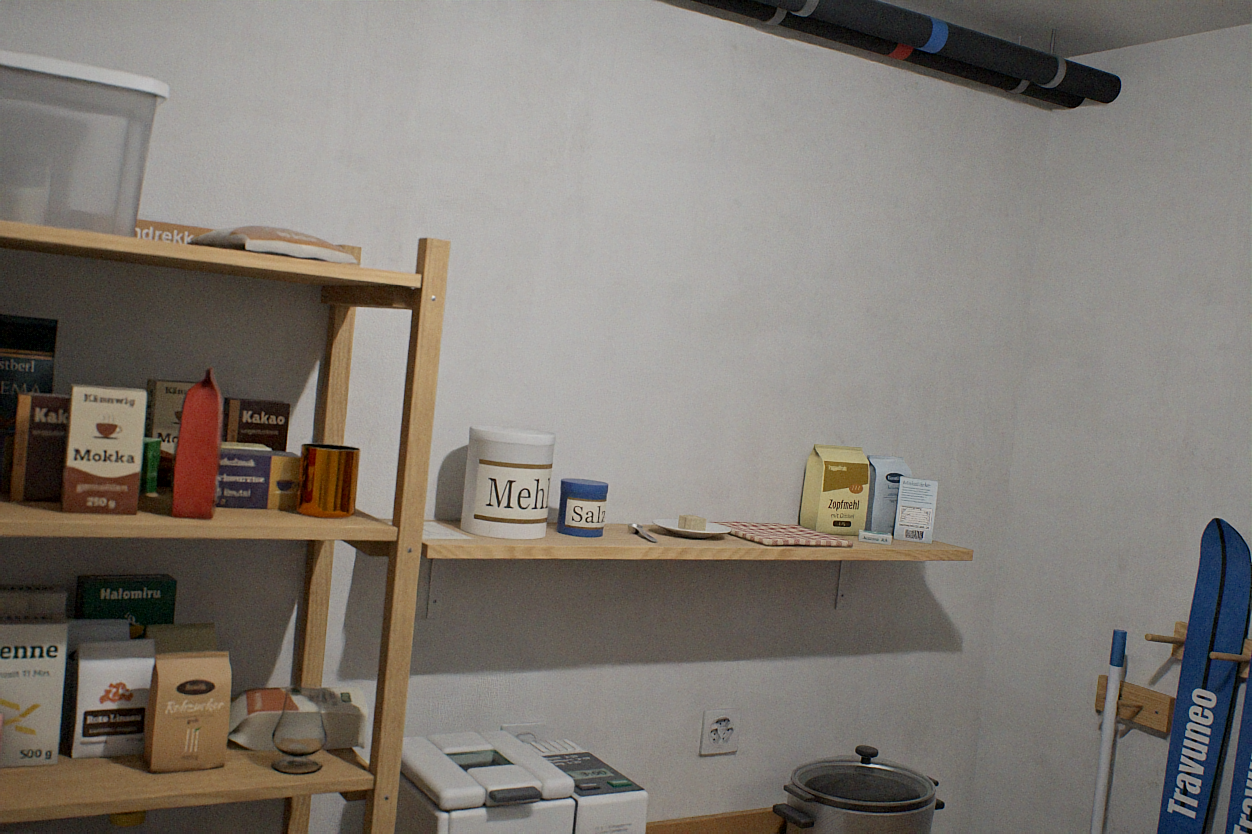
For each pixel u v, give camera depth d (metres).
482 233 2.127
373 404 2.055
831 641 2.611
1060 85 2.577
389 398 2.069
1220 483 2.394
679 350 2.352
